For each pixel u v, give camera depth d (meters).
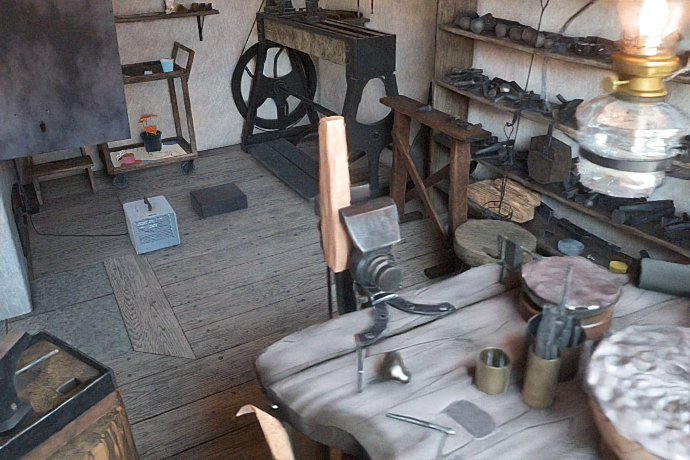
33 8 2.121
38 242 3.180
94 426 1.191
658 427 0.622
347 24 3.475
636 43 0.666
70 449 1.137
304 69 4.560
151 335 2.417
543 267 1.031
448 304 1.058
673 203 2.193
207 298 2.658
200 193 3.514
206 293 2.695
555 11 2.502
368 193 1.130
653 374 0.692
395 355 0.884
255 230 3.258
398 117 2.935
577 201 2.354
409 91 3.637
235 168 4.122
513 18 2.726
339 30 3.247
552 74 2.605
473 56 3.038
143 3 3.831
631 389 0.671
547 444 0.776
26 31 2.136
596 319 0.968
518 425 0.808
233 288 2.730
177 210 3.510
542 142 2.417
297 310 2.562
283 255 3.001
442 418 0.822
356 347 0.974
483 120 3.095
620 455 0.657
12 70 2.156
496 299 1.086
